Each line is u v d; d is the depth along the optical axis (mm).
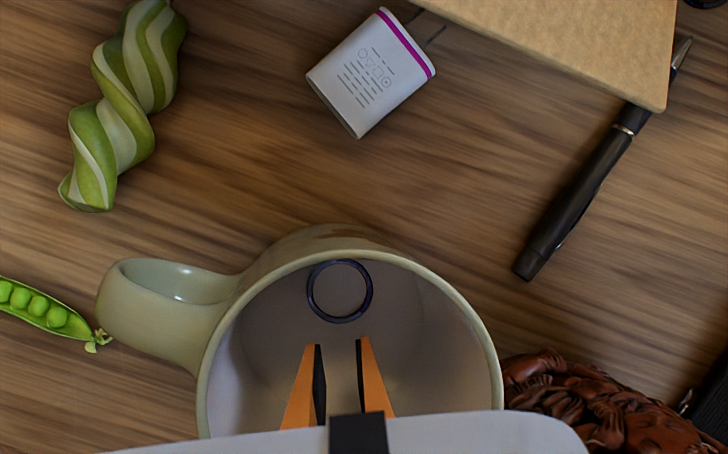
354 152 323
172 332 218
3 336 320
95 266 320
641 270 337
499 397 210
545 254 320
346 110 296
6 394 322
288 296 323
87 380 324
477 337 213
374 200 326
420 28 321
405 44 295
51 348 321
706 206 337
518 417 98
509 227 331
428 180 327
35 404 323
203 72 316
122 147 294
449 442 93
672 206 335
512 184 329
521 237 332
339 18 318
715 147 334
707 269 339
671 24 234
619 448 223
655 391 342
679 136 333
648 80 220
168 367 326
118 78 283
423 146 325
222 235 322
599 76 215
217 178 320
